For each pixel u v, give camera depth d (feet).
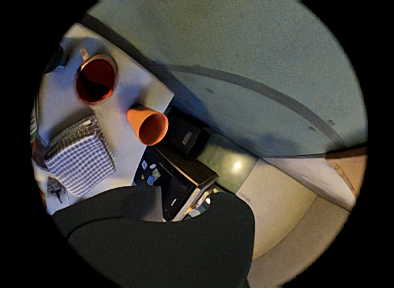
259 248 2.437
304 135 0.481
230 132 2.394
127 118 0.739
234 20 0.169
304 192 2.408
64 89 0.187
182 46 0.425
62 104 0.214
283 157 1.347
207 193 2.801
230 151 4.123
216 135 4.479
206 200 2.857
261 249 2.363
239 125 1.388
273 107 0.519
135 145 0.975
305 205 2.184
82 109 0.389
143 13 0.184
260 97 0.524
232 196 0.241
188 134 3.592
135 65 0.582
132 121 0.638
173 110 4.434
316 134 0.359
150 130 0.826
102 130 0.605
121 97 0.635
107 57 0.243
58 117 0.207
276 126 0.701
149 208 0.217
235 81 0.527
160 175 2.901
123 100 0.663
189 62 0.569
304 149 0.622
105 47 0.302
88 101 0.261
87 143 0.369
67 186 0.237
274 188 3.103
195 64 0.565
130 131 0.855
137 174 3.351
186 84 1.002
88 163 0.425
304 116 0.353
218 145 4.366
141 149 1.068
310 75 0.164
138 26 0.286
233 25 0.192
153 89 0.844
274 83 0.348
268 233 2.586
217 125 2.530
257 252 2.371
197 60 0.512
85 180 0.400
